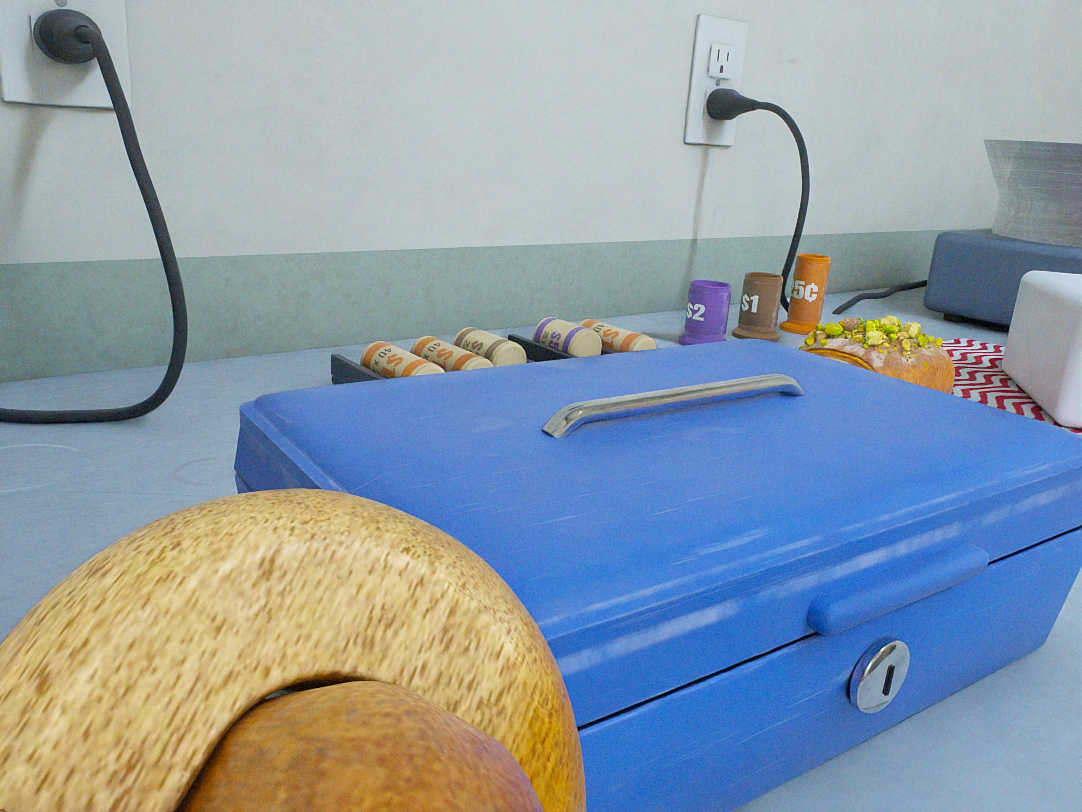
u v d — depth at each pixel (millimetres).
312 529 122
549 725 130
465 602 129
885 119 1045
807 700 225
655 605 180
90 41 454
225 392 543
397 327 708
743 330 782
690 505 214
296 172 622
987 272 879
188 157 575
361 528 126
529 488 218
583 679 173
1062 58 1275
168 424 483
